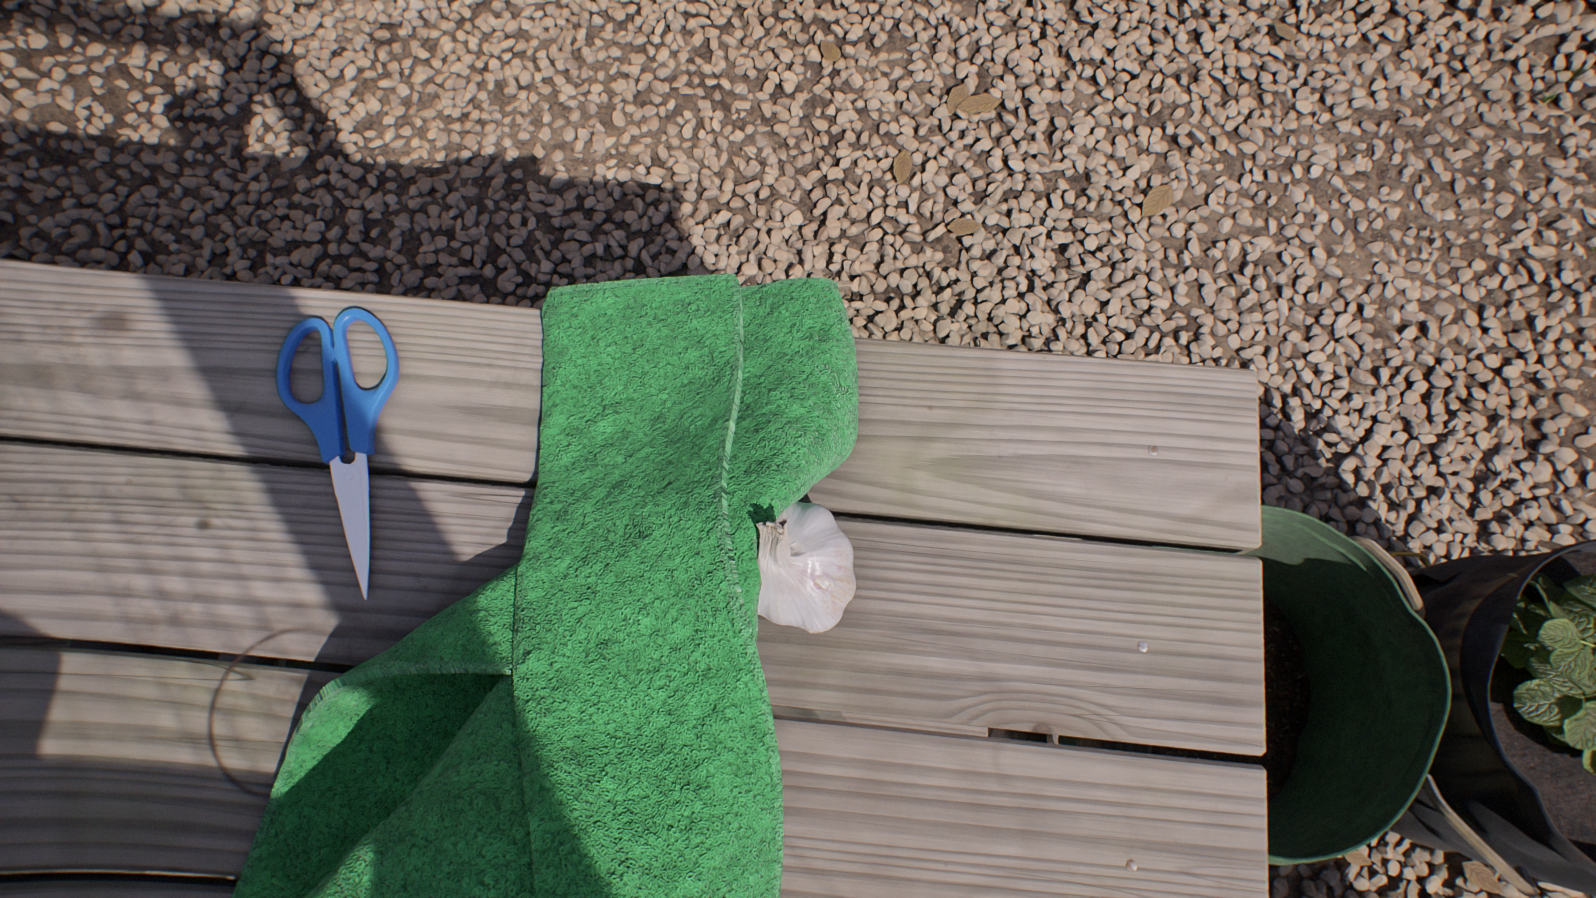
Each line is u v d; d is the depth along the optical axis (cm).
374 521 44.4
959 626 42.9
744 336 45.5
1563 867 87.3
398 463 45.1
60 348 46.7
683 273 136.4
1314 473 126.3
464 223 137.6
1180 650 42.5
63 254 137.5
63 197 139.5
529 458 45.1
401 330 46.8
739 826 36.3
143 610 43.4
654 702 37.4
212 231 138.2
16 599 43.6
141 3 146.7
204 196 139.1
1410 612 84.7
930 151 139.3
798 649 42.7
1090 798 41.0
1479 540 125.6
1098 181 138.2
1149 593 43.2
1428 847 115.6
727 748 36.8
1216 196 137.4
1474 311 133.1
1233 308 133.7
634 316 45.9
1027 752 41.5
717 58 143.7
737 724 37.1
